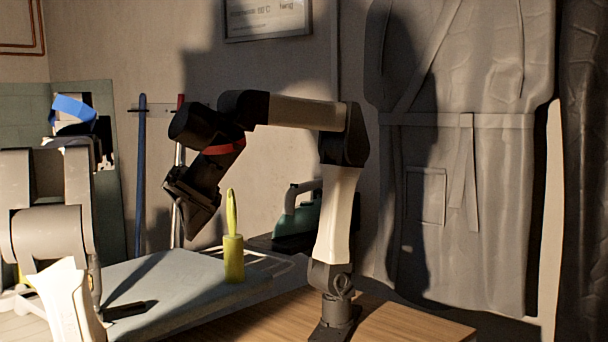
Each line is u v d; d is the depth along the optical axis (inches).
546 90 45.20
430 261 54.74
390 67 54.37
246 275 46.76
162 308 39.92
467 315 56.84
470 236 51.58
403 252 56.57
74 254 22.53
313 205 60.52
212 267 49.10
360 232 64.33
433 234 53.73
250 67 72.05
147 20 85.29
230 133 34.20
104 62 95.36
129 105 92.30
